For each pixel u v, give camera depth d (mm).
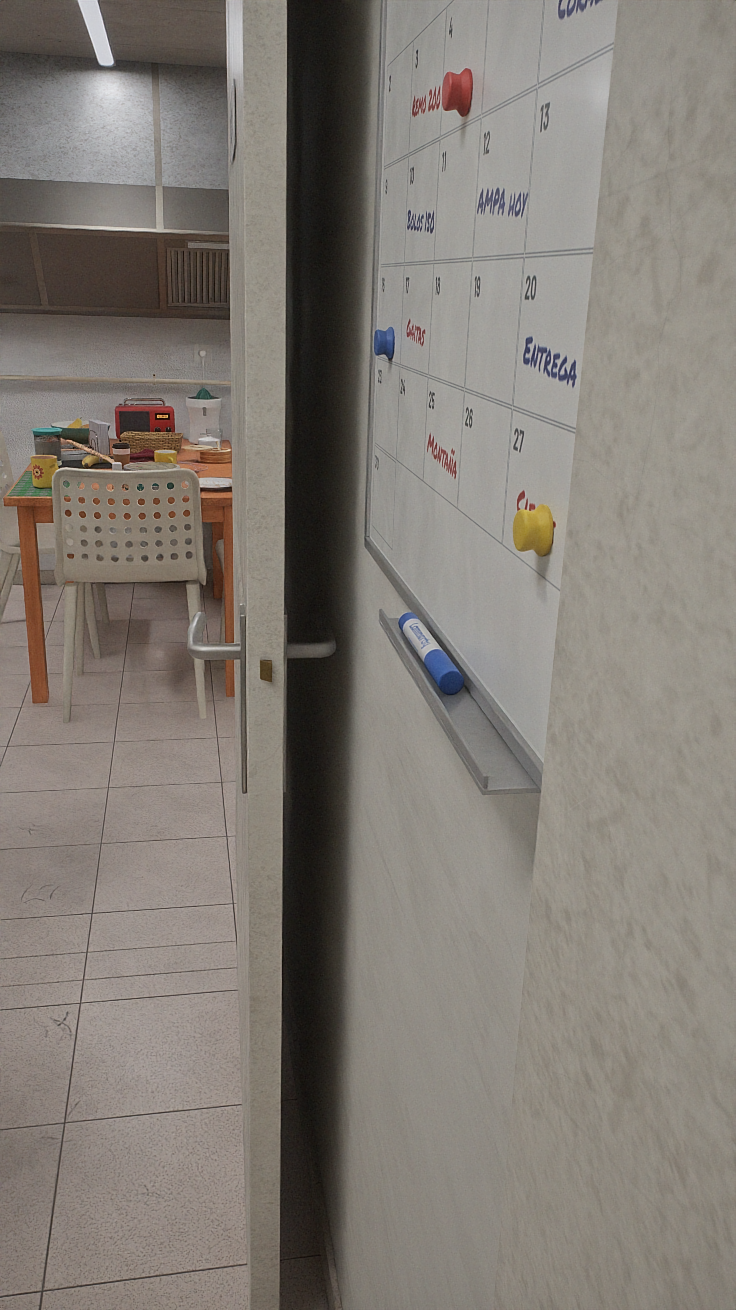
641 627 160
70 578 3546
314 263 1479
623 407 164
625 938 170
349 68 1152
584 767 184
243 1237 1669
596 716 178
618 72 161
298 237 1656
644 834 162
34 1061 2026
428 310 773
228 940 2414
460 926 779
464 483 688
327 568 1433
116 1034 2105
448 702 662
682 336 145
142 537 3456
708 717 142
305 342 1605
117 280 4469
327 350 1377
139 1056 2047
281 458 1069
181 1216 1703
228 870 2701
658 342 152
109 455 4317
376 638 1085
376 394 982
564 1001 197
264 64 951
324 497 1444
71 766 3248
